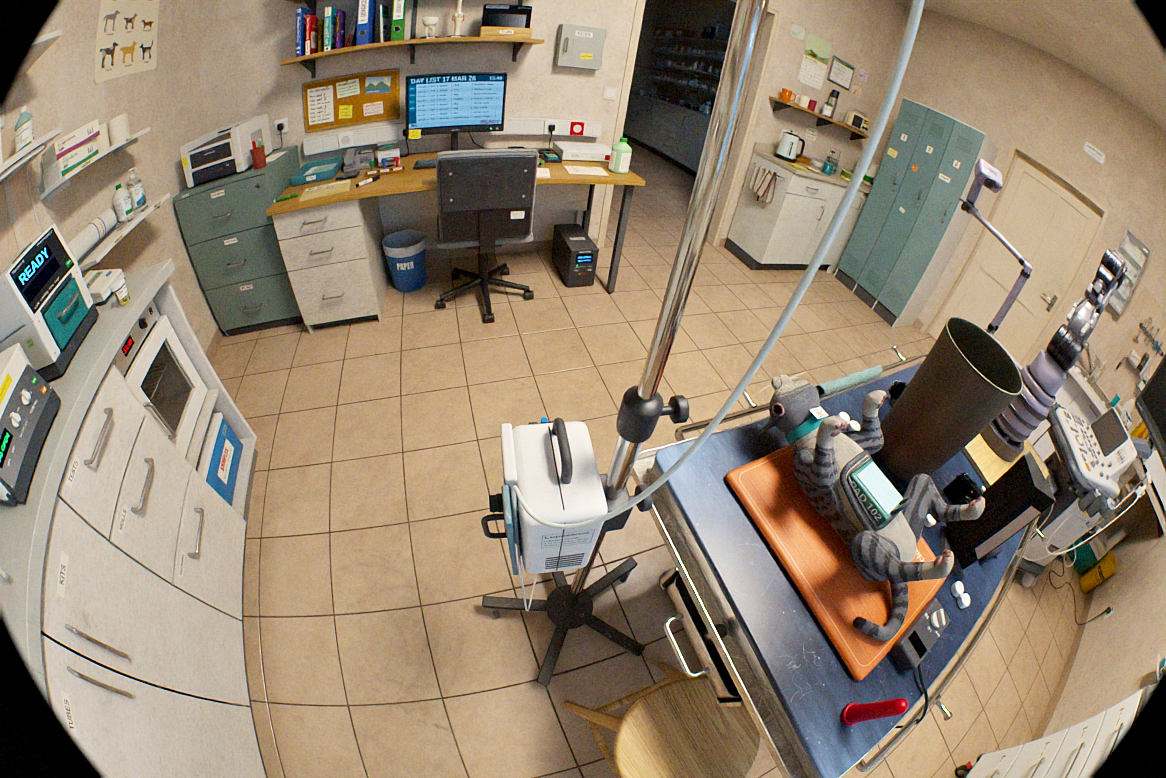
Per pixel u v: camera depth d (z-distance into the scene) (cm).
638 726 50.6
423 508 121.8
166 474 55.8
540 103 196.5
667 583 58.1
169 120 83.6
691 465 60.8
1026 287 178.7
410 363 171.2
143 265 87.4
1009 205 177.0
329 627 83.3
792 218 260.7
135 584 31.5
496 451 144.4
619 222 205.1
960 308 244.6
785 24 190.4
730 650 43.6
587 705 82.4
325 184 143.6
